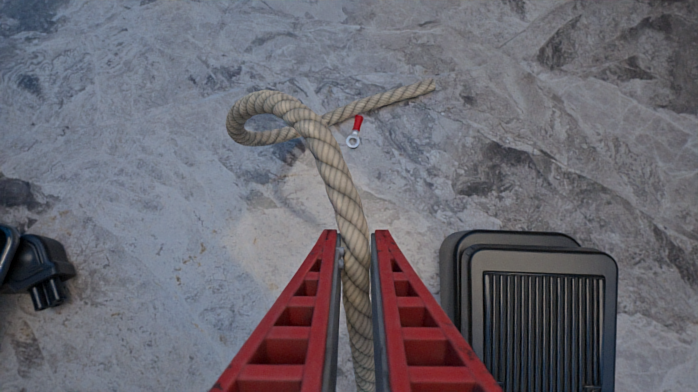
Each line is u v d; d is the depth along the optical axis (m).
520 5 0.295
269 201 0.268
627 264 0.252
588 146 0.270
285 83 0.286
